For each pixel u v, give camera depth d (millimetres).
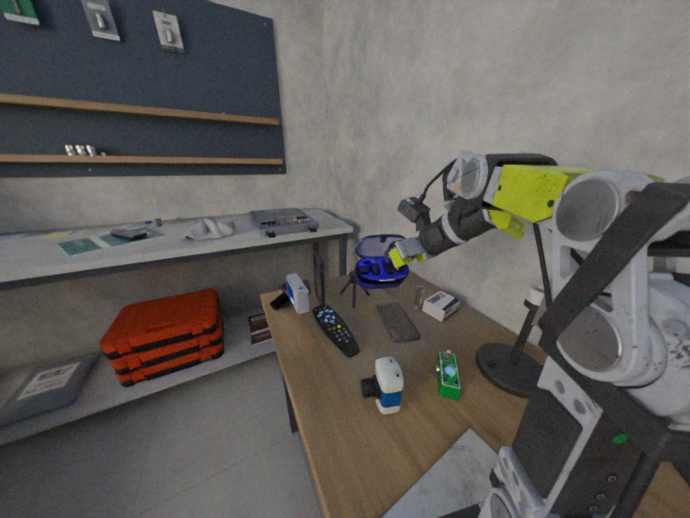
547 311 158
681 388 102
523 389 460
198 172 1237
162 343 1079
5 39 829
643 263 112
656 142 378
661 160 377
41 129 940
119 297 1291
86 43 914
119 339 1005
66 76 921
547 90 486
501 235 623
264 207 1478
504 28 534
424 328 642
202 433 1056
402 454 368
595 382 134
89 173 1049
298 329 628
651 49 366
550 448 164
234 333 1429
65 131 971
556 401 161
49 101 868
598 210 127
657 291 111
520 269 596
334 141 1395
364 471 347
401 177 930
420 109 787
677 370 104
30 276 711
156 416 1120
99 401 1022
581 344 135
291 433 1064
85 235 995
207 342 1182
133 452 983
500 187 225
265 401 1200
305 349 564
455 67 653
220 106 1179
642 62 376
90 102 916
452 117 688
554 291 155
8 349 1153
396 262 365
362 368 516
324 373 503
